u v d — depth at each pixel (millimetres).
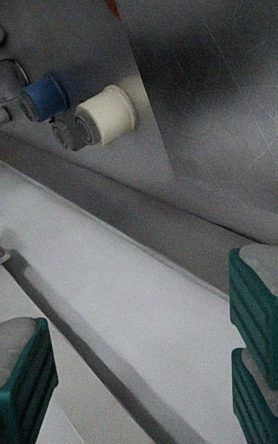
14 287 659
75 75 733
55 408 514
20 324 99
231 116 359
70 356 509
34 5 707
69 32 665
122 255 713
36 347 96
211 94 363
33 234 867
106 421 425
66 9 633
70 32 662
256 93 322
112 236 767
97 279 684
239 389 104
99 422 427
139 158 719
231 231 615
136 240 675
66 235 822
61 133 729
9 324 100
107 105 624
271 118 324
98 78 675
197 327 541
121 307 615
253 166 372
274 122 324
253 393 93
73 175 945
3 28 874
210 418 441
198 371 490
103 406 440
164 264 659
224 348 503
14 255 826
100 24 584
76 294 671
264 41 290
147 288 629
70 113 728
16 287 658
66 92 805
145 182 754
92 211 791
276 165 349
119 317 600
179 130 432
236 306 96
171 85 400
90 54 652
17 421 82
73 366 495
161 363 515
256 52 300
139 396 489
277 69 294
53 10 665
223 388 463
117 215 750
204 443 423
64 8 635
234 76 330
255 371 98
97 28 595
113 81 643
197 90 374
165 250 628
